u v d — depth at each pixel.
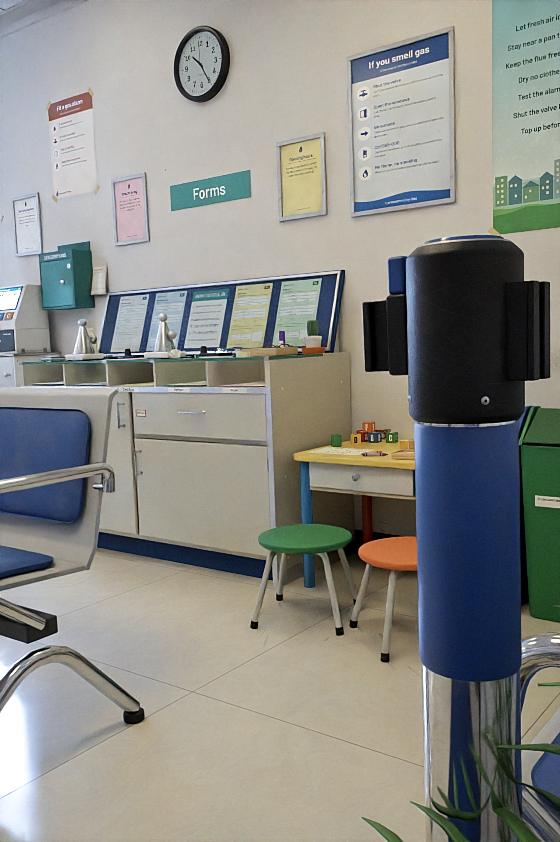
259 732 1.861
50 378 3.867
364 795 1.592
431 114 2.984
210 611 2.708
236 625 2.565
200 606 2.764
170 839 1.476
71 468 1.765
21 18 4.352
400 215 3.107
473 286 0.461
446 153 2.963
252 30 3.443
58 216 4.338
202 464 3.110
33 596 2.951
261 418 2.908
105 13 3.966
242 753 1.769
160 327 3.311
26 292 4.274
